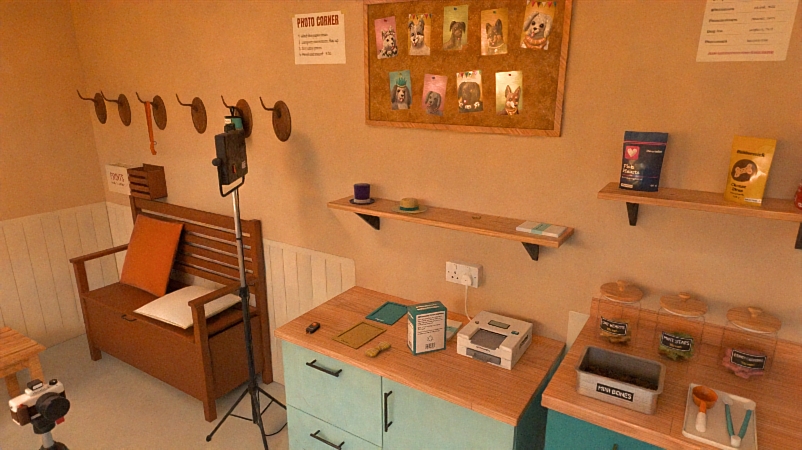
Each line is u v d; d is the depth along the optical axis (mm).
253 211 2739
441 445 1726
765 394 1403
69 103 3260
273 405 2777
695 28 1488
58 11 3136
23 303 3215
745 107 1470
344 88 2215
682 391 1411
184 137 2903
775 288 1539
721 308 1629
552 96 1737
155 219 3137
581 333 1722
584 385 1376
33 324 3282
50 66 3142
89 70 3252
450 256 2130
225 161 1987
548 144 1796
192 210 2952
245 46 2472
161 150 3052
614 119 1661
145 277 3010
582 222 1798
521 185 1886
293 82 2364
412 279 2269
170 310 2633
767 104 1442
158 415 2701
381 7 2008
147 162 3161
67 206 3342
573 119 1730
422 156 2086
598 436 1362
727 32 1450
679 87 1544
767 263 1534
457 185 2031
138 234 3109
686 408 1317
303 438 2135
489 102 1863
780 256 1513
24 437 2549
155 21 2788
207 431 2578
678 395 1393
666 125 1586
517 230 1780
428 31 1924
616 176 1700
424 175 2103
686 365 1537
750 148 1403
